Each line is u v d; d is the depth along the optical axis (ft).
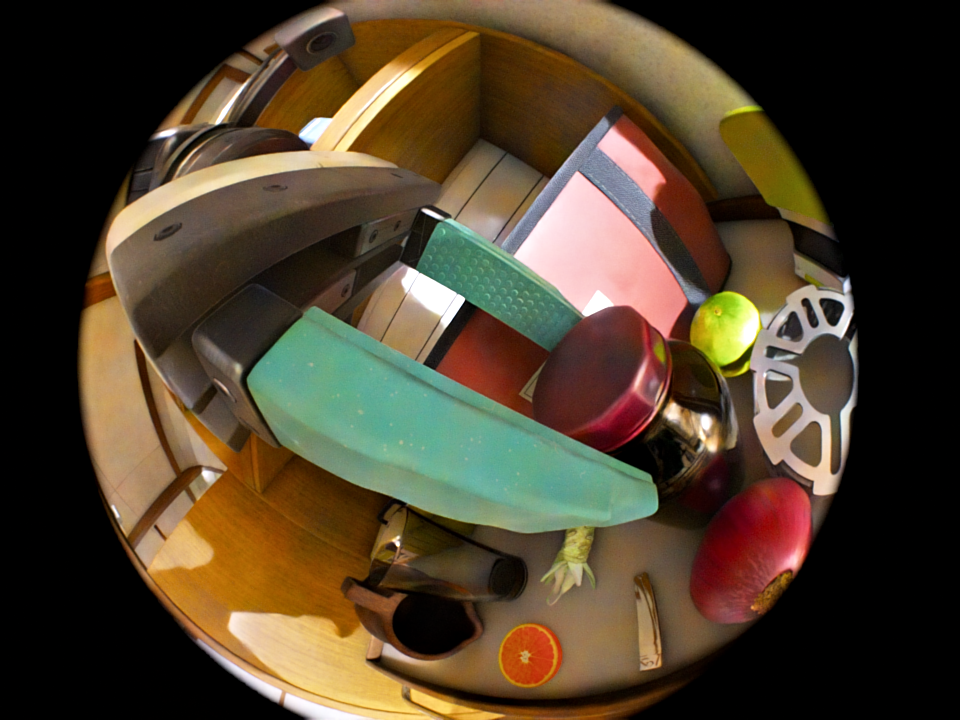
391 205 0.174
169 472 1.303
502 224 1.350
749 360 0.252
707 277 0.422
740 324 0.256
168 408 1.339
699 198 0.322
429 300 1.548
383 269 0.278
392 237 0.232
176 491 1.320
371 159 0.203
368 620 0.466
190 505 1.793
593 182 0.363
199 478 2.139
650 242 0.404
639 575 0.279
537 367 0.527
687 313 0.466
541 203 0.381
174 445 1.492
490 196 1.283
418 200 0.226
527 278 0.282
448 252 0.276
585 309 0.468
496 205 1.304
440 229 0.254
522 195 1.268
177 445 1.566
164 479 1.135
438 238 0.264
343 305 0.210
